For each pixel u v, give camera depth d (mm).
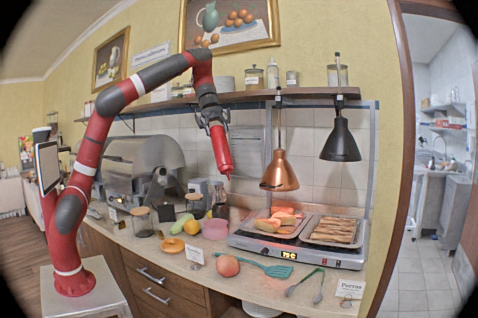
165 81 810
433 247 2042
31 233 2415
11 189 2679
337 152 811
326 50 1094
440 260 1745
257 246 889
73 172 811
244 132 1391
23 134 3326
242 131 1397
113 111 727
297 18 1131
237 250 943
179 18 1479
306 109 1200
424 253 1986
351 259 715
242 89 1367
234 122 1419
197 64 868
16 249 1866
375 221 1097
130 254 1034
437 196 2184
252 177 1409
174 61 799
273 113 1293
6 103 2803
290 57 1197
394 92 960
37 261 1808
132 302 1174
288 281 717
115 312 644
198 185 1390
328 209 1186
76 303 584
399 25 852
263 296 648
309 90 950
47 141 635
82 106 2447
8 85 2756
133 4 1779
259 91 1061
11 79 2763
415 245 2210
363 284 532
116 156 1204
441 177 2136
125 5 1826
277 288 684
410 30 2212
